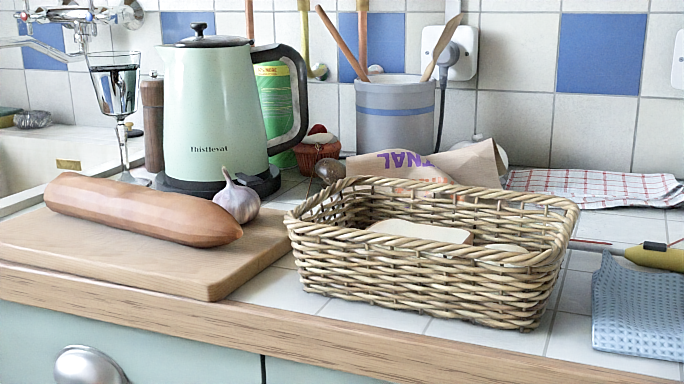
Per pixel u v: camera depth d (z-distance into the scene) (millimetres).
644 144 1015
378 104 959
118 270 680
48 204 820
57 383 789
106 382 733
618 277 647
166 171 966
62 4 1334
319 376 643
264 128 978
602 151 1040
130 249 722
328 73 1171
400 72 1126
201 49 893
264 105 1069
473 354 553
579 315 611
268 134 1080
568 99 1038
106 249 723
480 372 554
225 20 1223
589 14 995
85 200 780
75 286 705
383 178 759
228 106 914
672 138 998
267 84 1057
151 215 725
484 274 565
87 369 735
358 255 610
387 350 582
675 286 634
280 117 1072
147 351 720
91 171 1061
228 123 917
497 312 597
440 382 571
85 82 1382
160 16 1273
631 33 981
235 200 773
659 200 892
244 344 641
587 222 844
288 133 984
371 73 1109
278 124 1074
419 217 747
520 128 1077
